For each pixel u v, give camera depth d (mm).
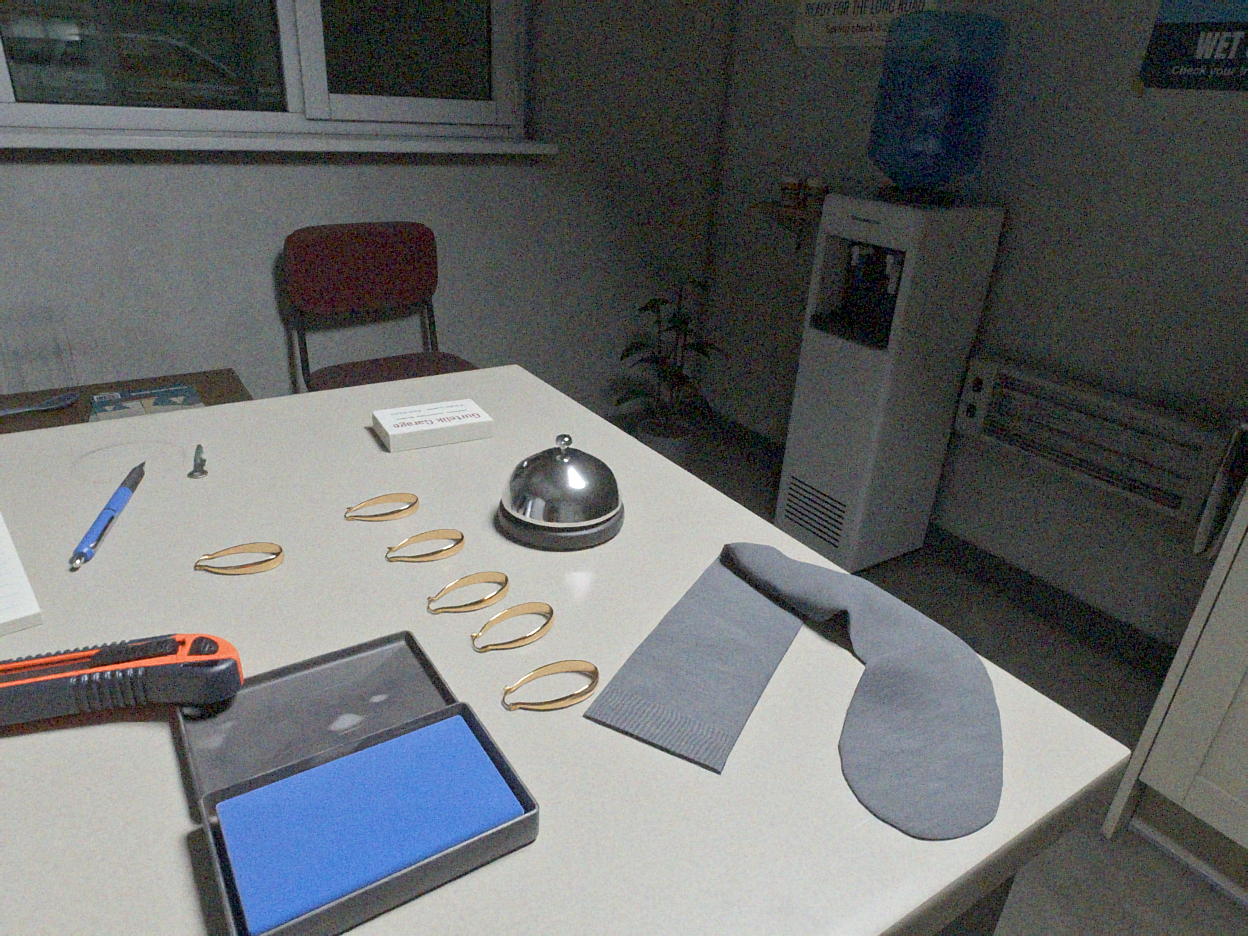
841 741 375
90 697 356
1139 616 1942
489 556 508
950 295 1998
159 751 350
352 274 2160
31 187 1839
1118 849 1472
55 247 1905
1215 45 1604
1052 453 2004
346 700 380
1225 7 1580
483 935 283
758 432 2946
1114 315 1859
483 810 314
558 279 2675
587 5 2377
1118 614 1983
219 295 2136
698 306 3047
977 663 428
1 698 345
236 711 370
